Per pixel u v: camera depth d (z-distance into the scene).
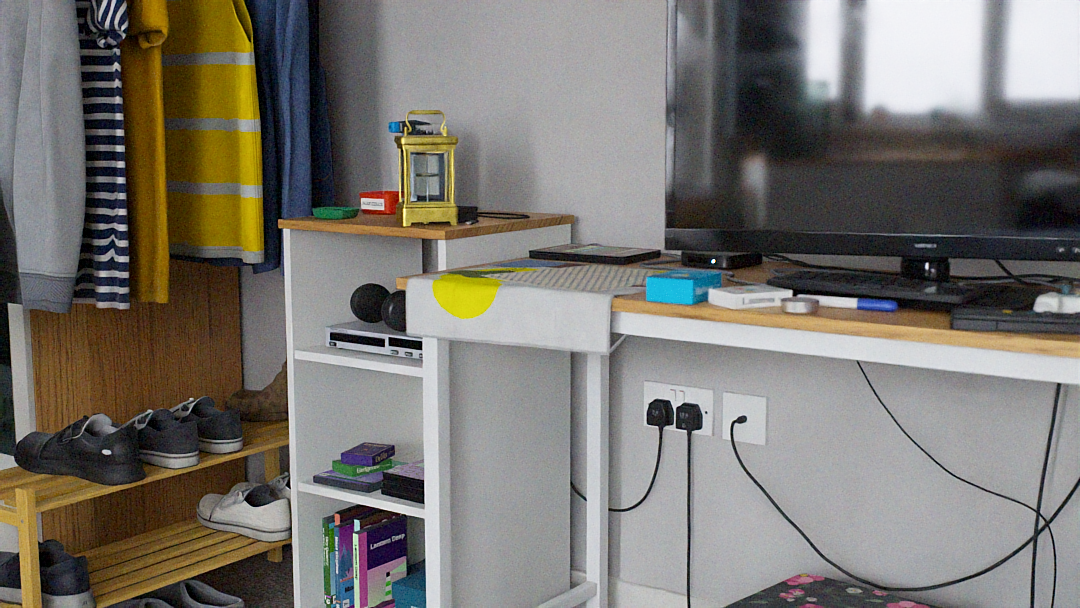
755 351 2.518
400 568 2.694
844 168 1.976
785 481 2.513
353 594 2.676
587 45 2.647
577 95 2.673
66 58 2.208
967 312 1.721
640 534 2.708
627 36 2.594
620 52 2.607
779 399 2.501
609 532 2.750
